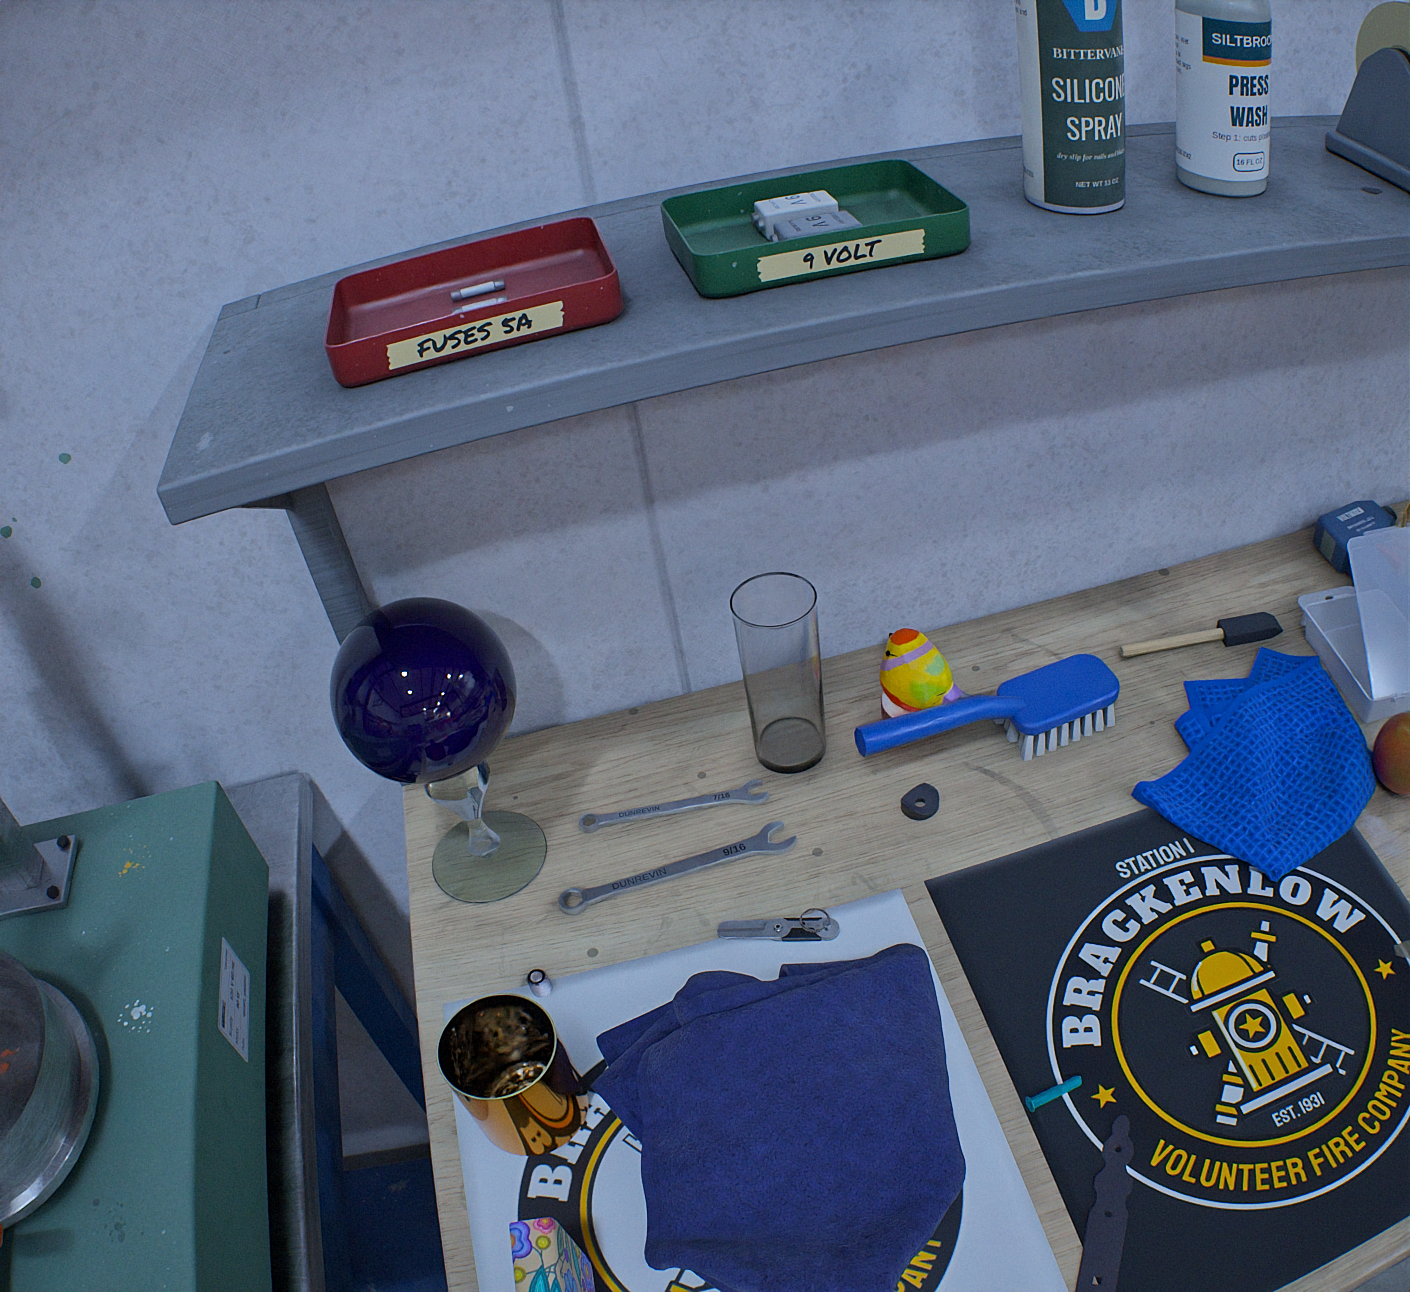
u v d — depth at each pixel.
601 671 1.033
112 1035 0.656
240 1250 0.594
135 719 0.951
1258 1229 0.588
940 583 1.056
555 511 0.922
